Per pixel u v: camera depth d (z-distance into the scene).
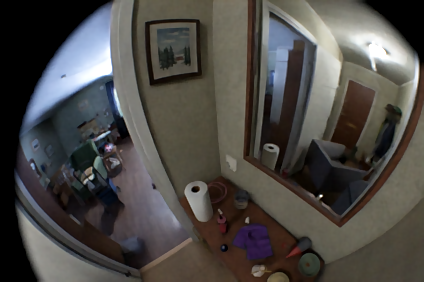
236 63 0.388
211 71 0.489
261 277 0.495
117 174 2.188
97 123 2.574
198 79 0.480
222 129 0.701
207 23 0.287
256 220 0.715
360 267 0.243
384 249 0.181
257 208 0.773
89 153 1.543
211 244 0.614
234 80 0.449
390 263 0.123
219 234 0.655
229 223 0.702
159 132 0.516
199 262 1.195
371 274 0.169
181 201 0.801
